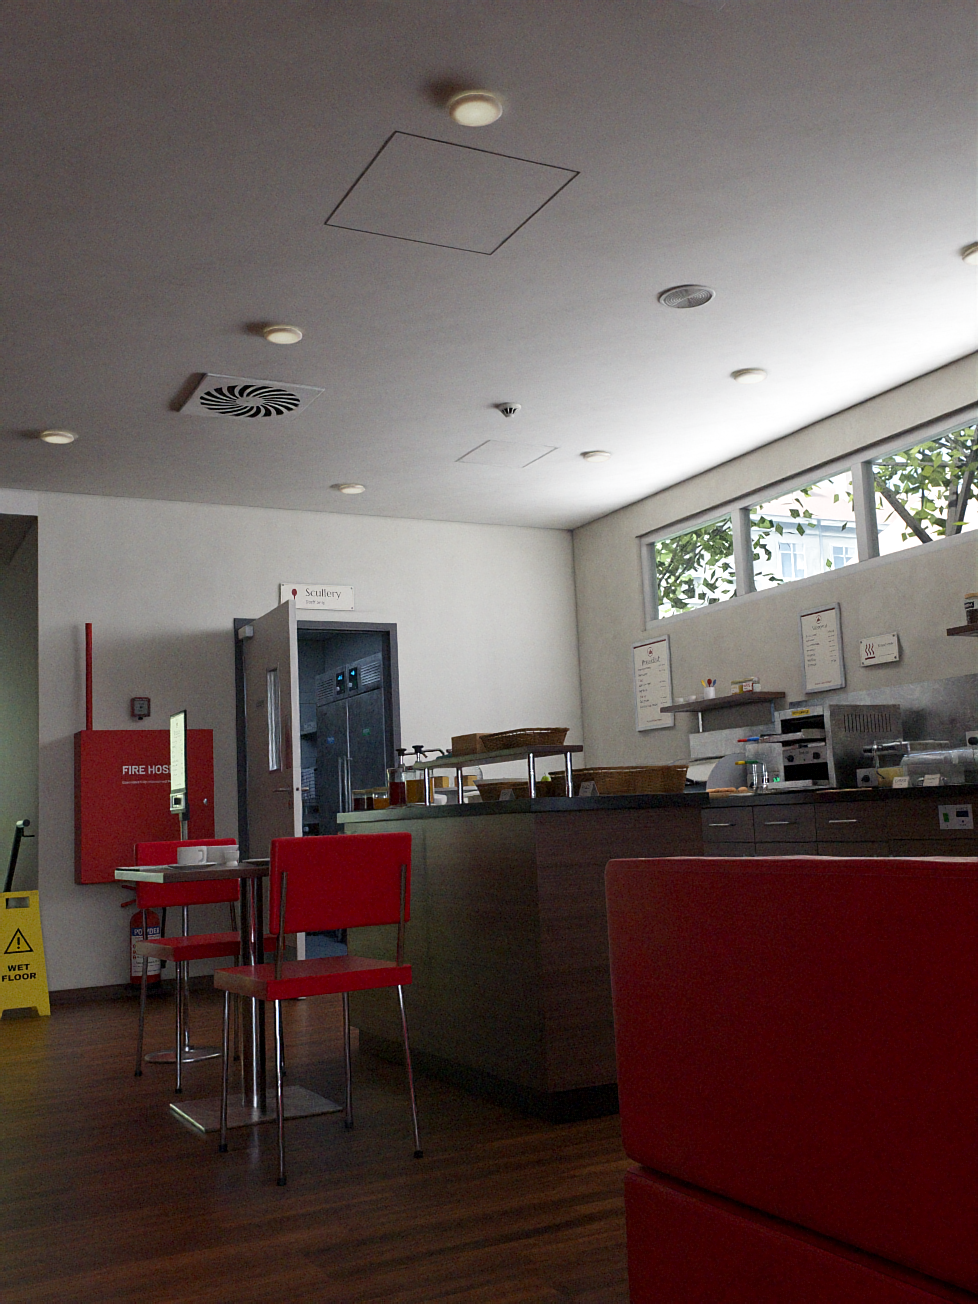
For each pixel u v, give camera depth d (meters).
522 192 3.960
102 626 7.116
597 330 5.100
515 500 7.734
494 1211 2.799
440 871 4.195
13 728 7.876
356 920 3.289
